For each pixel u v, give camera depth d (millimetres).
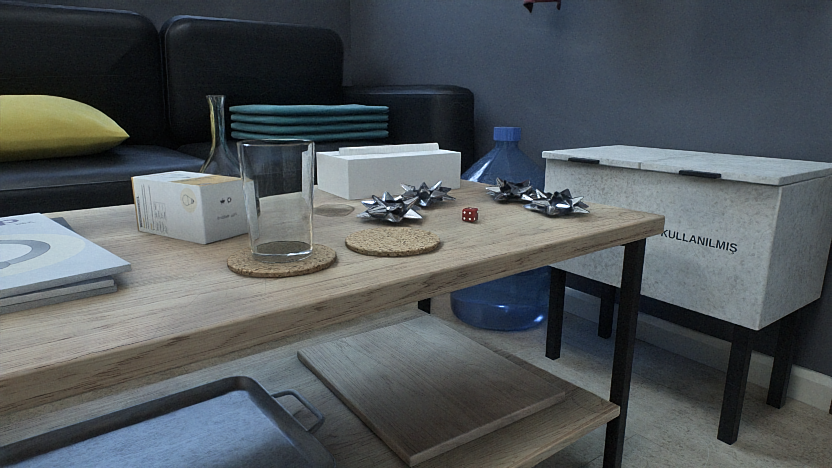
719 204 877
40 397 325
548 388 807
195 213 577
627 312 758
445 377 837
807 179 855
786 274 881
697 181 900
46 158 1163
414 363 880
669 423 1001
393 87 1774
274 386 839
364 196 840
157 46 1558
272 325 408
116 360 347
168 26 1572
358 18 2162
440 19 1776
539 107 1503
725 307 893
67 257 473
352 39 2219
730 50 1096
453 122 1573
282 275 477
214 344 384
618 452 812
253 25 1692
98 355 340
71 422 746
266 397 778
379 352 917
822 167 899
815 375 1049
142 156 1247
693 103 1169
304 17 2098
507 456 679
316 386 840
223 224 596
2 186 1010
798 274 912
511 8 1532
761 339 1127
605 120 1345
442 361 887
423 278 490
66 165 1129
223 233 598
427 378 834
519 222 687
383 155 868
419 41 1878
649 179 967
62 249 497
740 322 877
